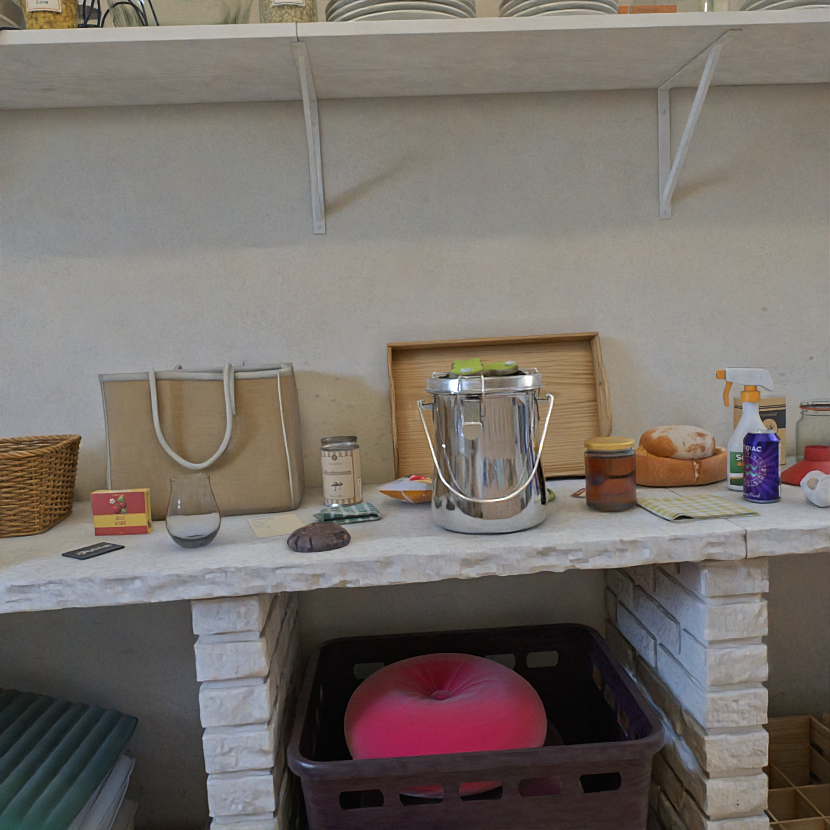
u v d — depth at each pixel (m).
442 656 1.444
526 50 1.369
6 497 1.339
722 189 1.672
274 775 1.198
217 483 1.414
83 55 1.283
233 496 1.420
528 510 1.214
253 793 1.191
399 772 1.143
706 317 1.699
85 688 1.688
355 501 1.471
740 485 1.410
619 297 1.681
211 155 1.590
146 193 1.589
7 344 1.601
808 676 1.805
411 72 1.454
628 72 1.521
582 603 1.747
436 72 1.462
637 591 1.520
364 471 1.682
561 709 1.624
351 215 1.622
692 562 1.249
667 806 1.422
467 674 1.383
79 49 1.256
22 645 1.668
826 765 1.652
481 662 1.413
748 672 1.227
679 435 1.492
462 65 1.430
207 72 1.396
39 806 1.224
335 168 1.610
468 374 1.250
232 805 1.191
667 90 1.637
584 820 1.188
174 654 1.694
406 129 1.612
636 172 1.655
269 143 1.596
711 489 1.448
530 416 1.224
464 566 1.147
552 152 1.638
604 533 1.188
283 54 1.326
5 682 1.674
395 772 1.143
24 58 1.283
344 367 1.655
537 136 1.632
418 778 1.163
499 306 1.664
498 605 1.734
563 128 1.634
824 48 1.441
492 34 1.285
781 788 1.608
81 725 1.468
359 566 1.137
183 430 1.404
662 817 1.451
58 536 1.350
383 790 1.165
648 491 1.458
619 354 1.694
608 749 1.152
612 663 1.433
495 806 1.177
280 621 1.404
